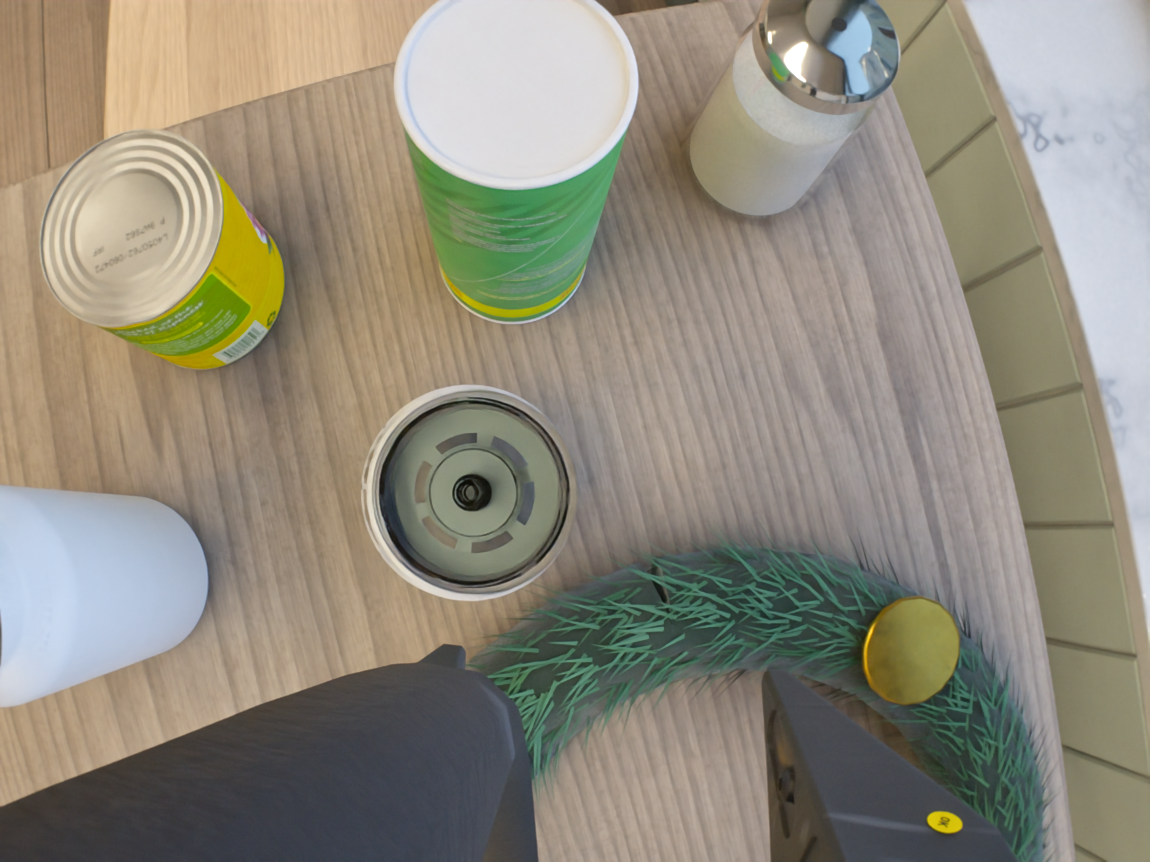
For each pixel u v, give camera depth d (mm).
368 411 413
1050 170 548
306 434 410
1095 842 612
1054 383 588
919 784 125
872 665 353
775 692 153
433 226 324
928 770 380
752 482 417
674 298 424
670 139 432
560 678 354
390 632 403
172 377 410
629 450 416
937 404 425
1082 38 562
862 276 429
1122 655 557
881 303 428
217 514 405
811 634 360
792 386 422
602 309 422
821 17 299
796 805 129
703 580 366
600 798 399
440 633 404
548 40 250
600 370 419
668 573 368
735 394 421
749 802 401
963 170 636
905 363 426
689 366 421
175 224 315
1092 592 584
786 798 132
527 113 247
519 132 247
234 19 721
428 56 248
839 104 306
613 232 426
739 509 415
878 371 425
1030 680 413
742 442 418
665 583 366
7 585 238
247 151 423
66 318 410
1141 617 526
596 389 418
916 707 365
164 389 409
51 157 1168
